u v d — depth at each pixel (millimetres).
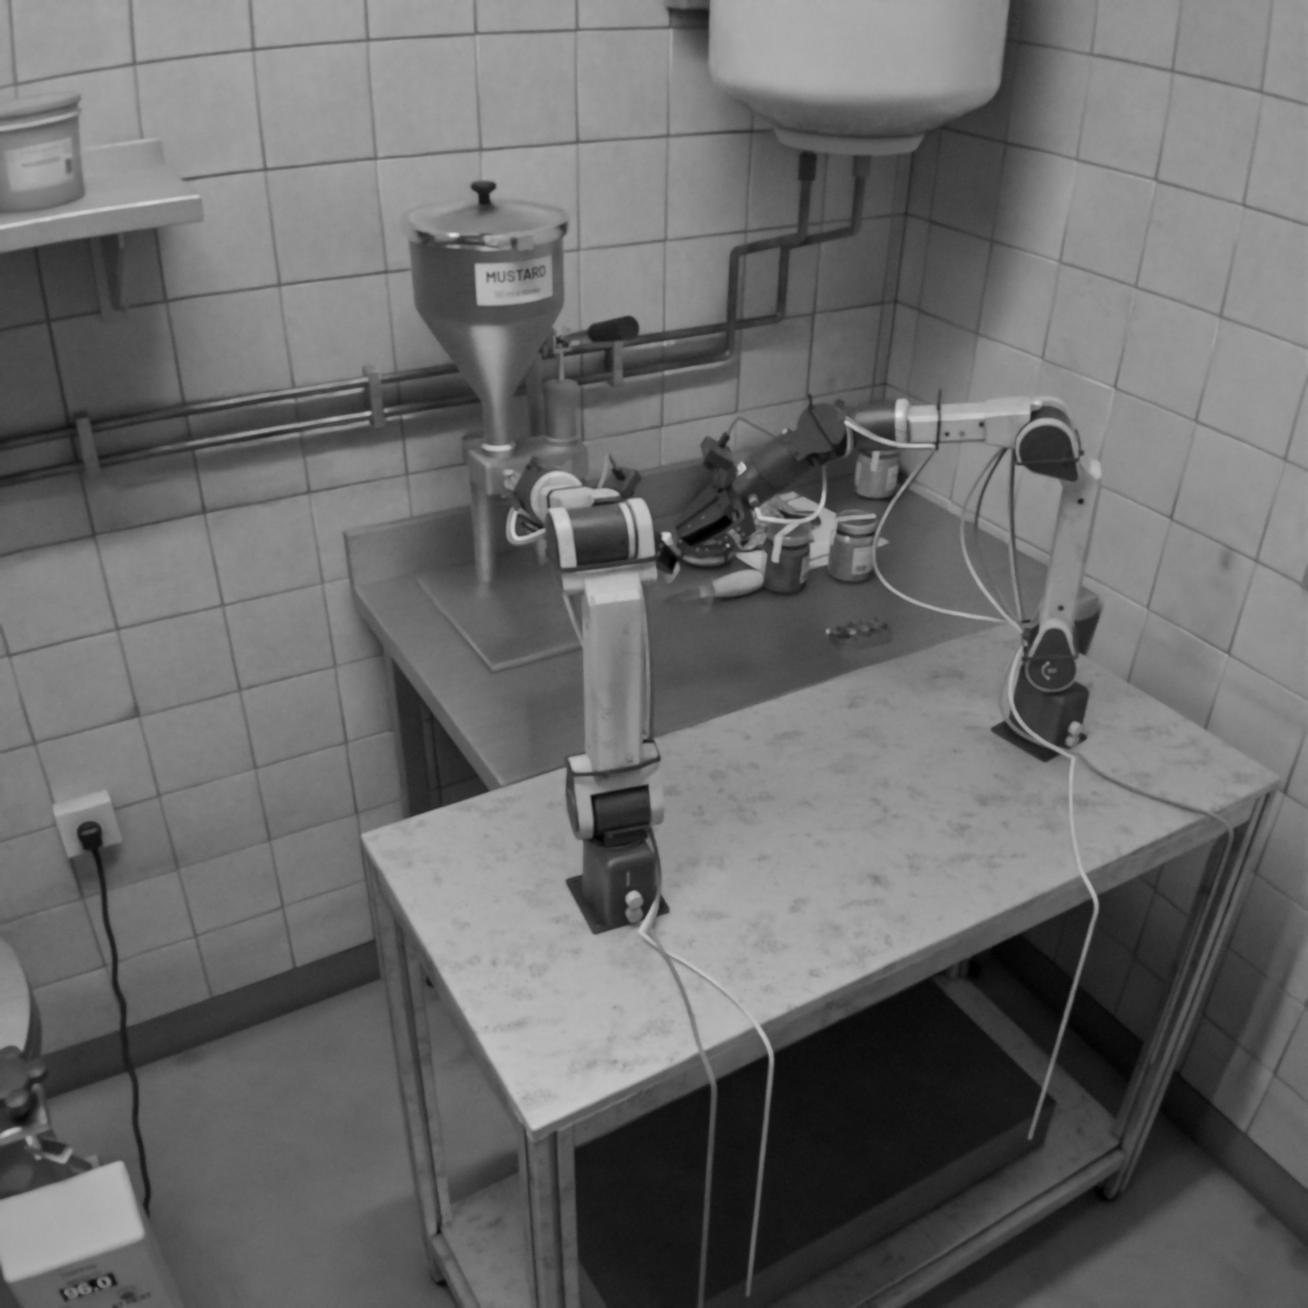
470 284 1513
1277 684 1723
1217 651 1800
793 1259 1648
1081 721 1556
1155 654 1904
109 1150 2021
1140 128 1669
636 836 1256
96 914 1984
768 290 2067
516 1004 1188
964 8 1493
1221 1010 1966
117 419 1610
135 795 1918
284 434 1736
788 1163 1757
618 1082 1113
